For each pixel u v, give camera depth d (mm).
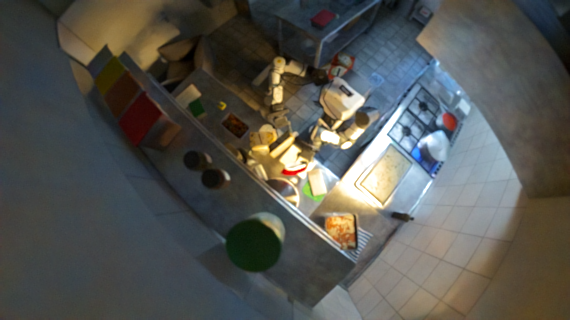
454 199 1204
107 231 340
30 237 138
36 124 280
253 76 2825
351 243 1558
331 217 1601
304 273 791
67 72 617
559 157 336
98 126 647
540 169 448
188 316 327
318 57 2277
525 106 387
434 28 480
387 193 1652
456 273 745
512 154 555
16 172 163
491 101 504
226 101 1804
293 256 804
